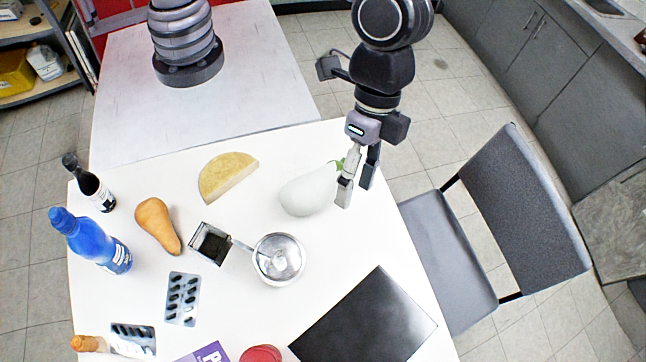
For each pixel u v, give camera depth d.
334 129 0.733
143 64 0.795
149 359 0.451
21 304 0.994
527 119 1.891
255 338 0.503
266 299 0.538
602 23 1.104
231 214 0.606
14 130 1.407
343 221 0.628
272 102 0.773
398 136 0.295
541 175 0.668
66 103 1.549
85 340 0.383
